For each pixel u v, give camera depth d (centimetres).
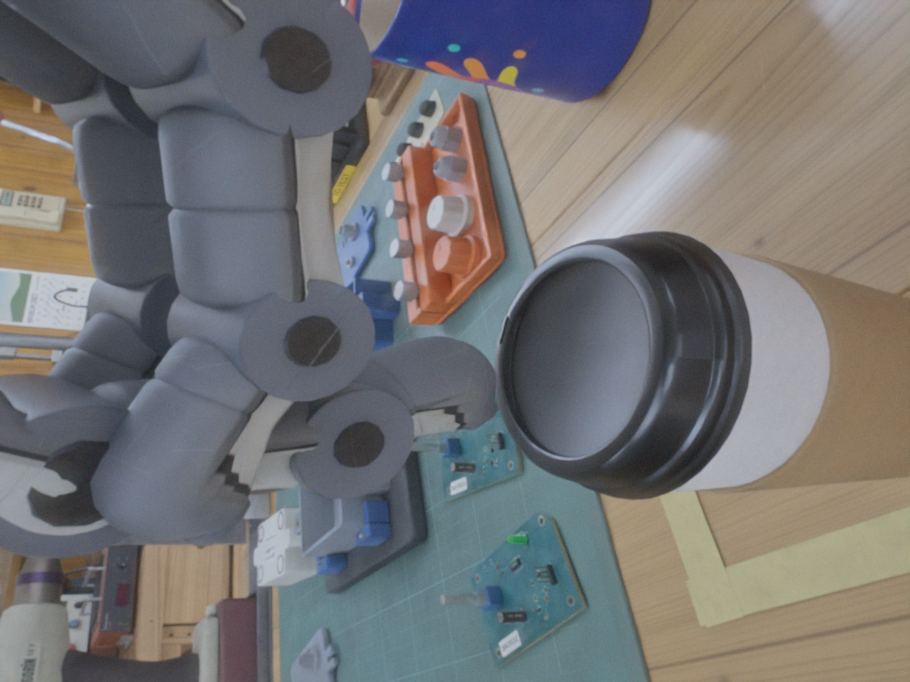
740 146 29.1
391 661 50.1
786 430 14.9
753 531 26.1
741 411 14.2
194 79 7.6
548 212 40.8
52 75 9.0
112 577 184.1
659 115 33.6
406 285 48.6
